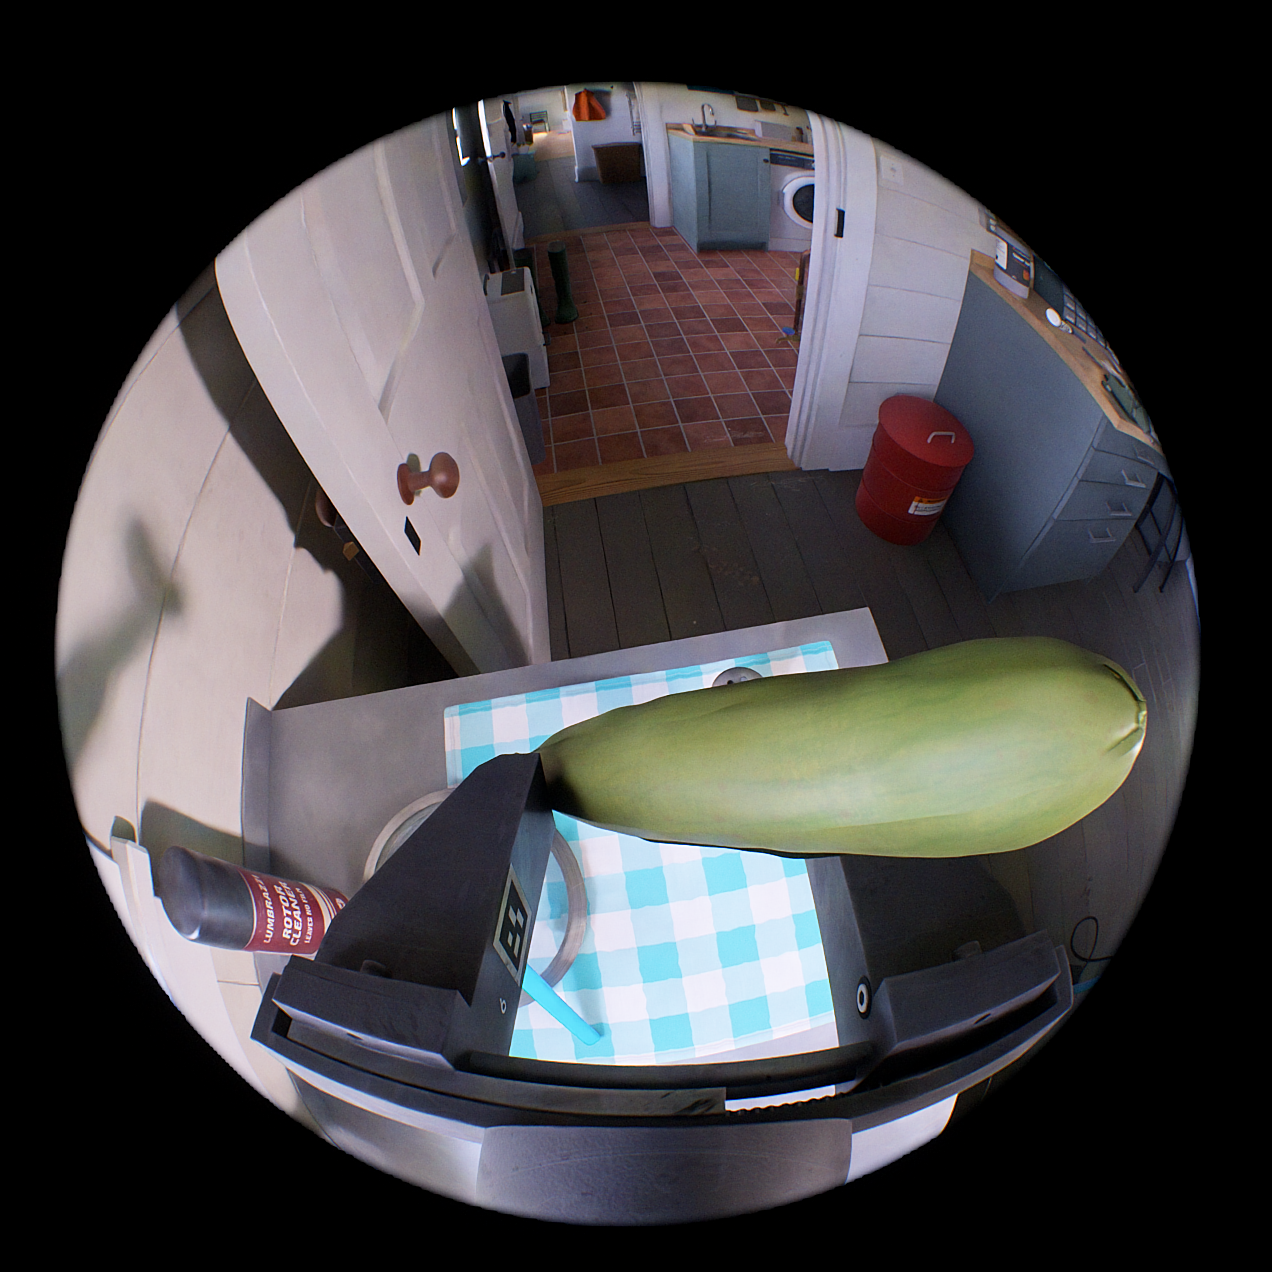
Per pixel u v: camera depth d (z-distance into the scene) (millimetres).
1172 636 1359
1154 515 1443
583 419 1945
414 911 94
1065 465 963
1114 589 1488
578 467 1832
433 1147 288
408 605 622
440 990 71
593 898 398
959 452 1278
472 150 1884
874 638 476
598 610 1580
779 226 2445
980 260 927
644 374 2049
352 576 746
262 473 507
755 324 2202
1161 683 1287
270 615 516
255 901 267
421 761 456
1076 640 1417
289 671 543
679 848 411
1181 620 1380
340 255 359
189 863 223
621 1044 344
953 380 1350
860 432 1618
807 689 92
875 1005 68
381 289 479
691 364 2065
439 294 704
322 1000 66
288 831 431
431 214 629
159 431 300
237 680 439
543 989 336
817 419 1557
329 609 662
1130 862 1032
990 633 1458
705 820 101
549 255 2058
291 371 317
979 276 960
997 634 1454
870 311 1202
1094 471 889
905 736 73
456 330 810
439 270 700
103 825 194
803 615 1529
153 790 282
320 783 451
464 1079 62
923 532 1557
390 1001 68
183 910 209
